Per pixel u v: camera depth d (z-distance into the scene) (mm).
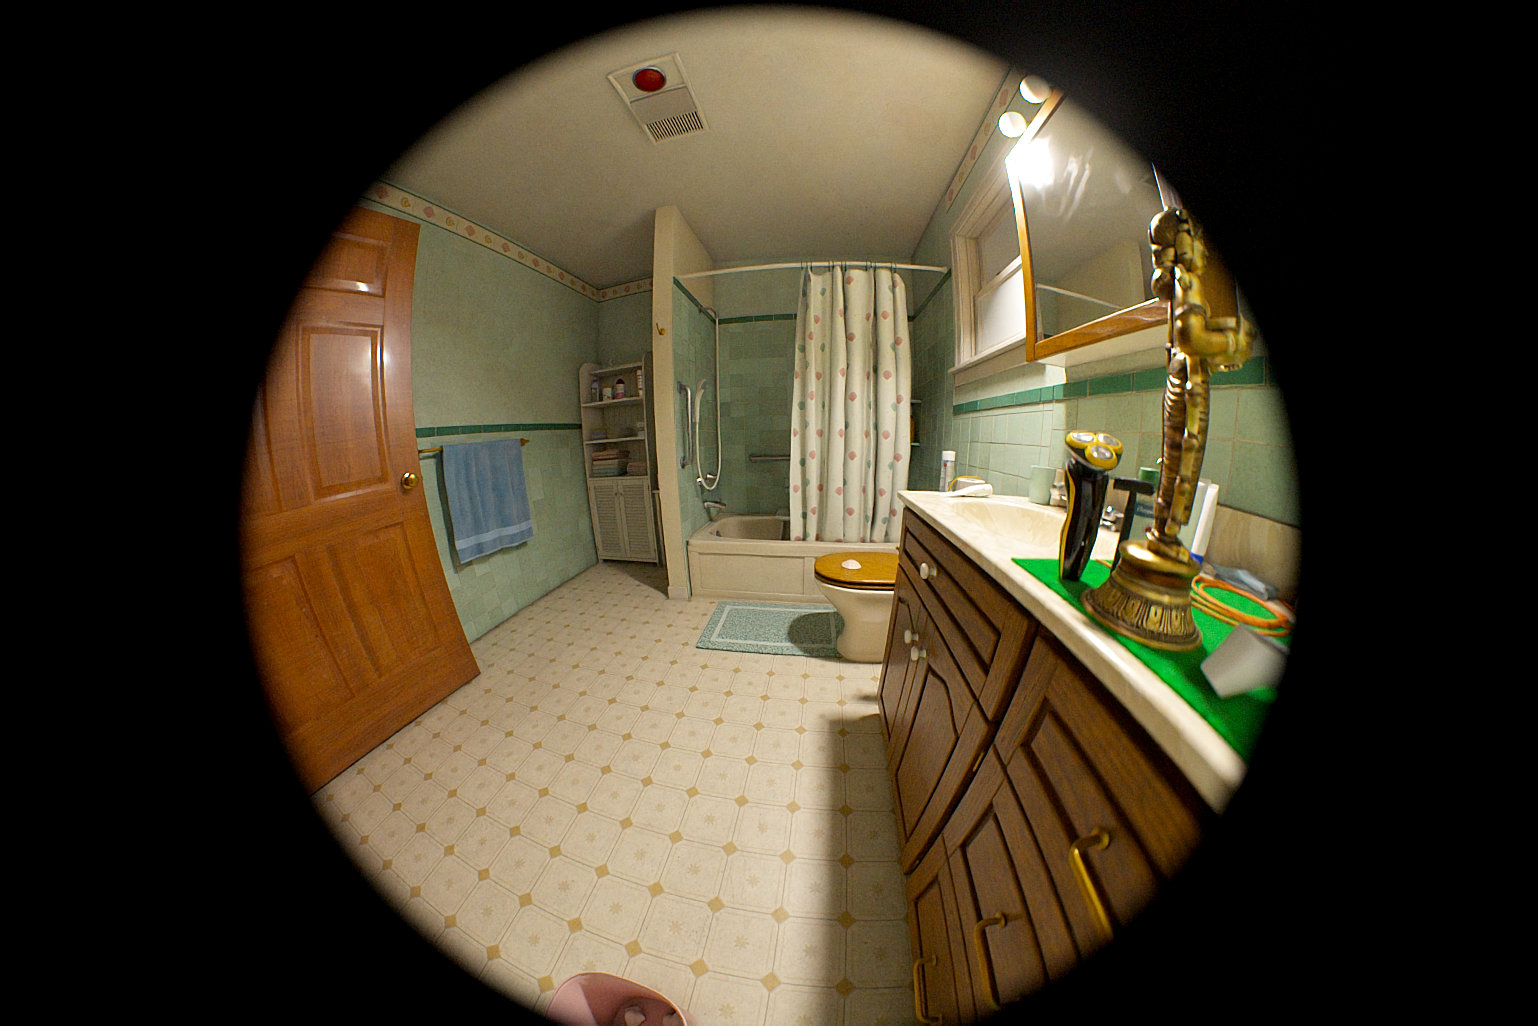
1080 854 127
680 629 1726
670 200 1339
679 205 1394
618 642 1583
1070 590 273
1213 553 295
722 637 1640
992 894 225
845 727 1077
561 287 1877
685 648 1561
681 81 592
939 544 596
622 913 469
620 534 2571
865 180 1186
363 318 583
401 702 817
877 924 457
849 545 1875
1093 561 344
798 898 536
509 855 533
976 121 668
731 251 1971
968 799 348
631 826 699
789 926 471
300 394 451
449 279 1055
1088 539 270
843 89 646
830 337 1586
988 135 659
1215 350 102
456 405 1299
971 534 489
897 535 1905
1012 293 952
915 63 476
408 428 857
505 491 1605
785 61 534
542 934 373
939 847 386
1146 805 108
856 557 1511
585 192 1136
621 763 904
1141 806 111
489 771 766
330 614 598
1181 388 139
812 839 687
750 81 624
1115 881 102
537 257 1580
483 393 1458
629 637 1632
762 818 753
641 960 373
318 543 567
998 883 225
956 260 1219
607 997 253
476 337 1327
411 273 690
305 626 508
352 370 602
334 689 573
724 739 1036
